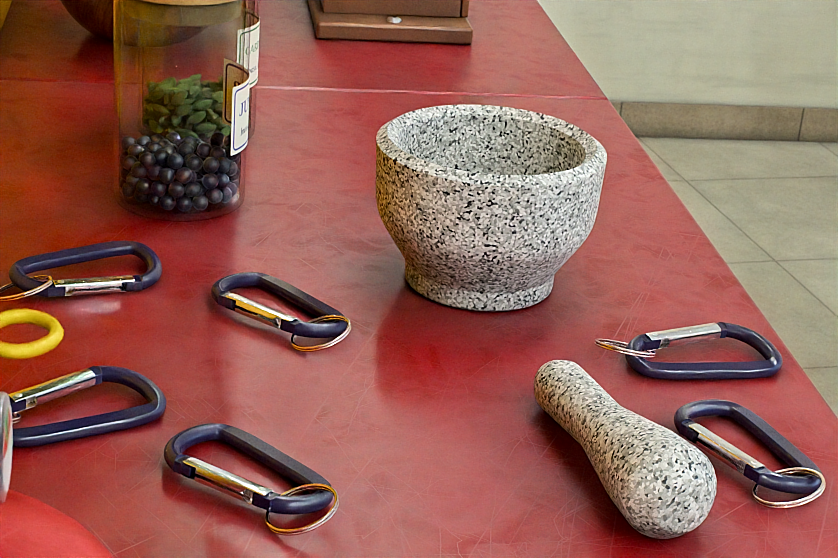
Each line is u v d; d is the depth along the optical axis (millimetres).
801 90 3981
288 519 663
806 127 4009
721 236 3417
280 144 1068
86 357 778
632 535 671
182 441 696
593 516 682
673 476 650
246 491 666
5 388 745
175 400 746
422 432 736
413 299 864
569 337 836
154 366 775
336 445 720
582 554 656
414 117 887
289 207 969
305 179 1013
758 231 3458
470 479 702
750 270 3263
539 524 673
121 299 839
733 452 719
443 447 725
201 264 886
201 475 673
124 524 651
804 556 666
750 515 692
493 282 842
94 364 772
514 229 816
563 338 835
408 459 713
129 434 716
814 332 3018
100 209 946
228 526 655
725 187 3688
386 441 726
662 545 666
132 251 878
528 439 737
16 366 765
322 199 985
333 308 833
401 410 753
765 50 3927
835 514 697
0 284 844
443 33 1304
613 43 3874
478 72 1246
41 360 772
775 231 3465
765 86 3965
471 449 725
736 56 3925
